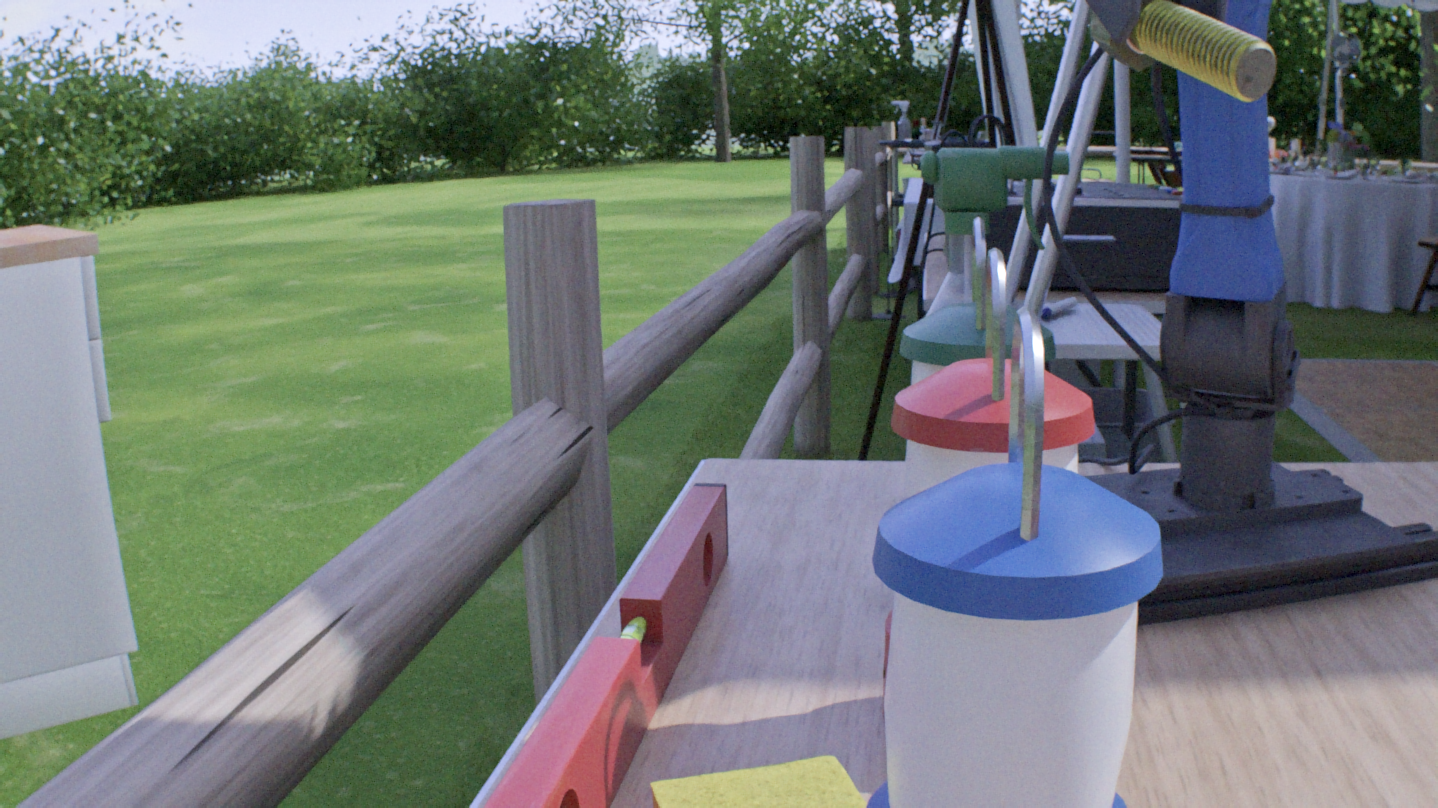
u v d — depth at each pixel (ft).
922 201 11.480
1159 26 1.076
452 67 96.233
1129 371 7.193
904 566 1.116
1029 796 1.100
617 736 1.676
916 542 1.121
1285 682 1.851
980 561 1.065
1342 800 1.469
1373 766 1.542
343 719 2.158
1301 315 20.232
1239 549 2.168
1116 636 1.096
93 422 6.680
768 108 113.512
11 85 64.232
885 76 110.580
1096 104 4.318
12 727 6.469
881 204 30.324
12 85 64.357
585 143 105.713
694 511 2.407
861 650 2.129
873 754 1.758
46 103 68.482
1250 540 2.210
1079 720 1.088
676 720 1.895
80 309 6.534
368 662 2.216
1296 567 2.094
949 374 1.685
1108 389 9.529
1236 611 2.164
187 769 1.641
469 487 2.966
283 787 1.919
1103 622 1.082
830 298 15.094
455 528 2.771
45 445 6.485
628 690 1.741
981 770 1.102
